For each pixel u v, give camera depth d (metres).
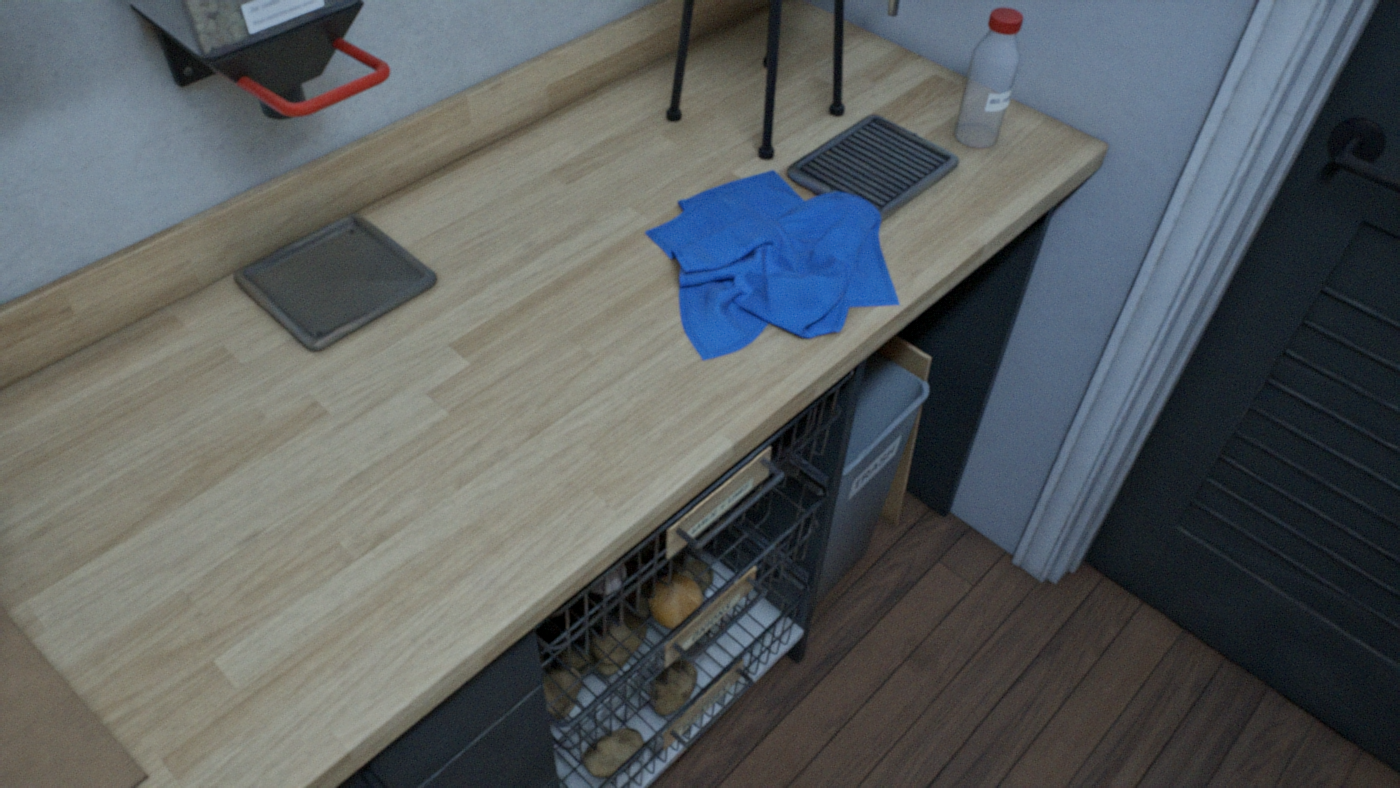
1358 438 1.546
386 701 0.892
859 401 1.899
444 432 1.091
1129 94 1.423
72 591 0.954
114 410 1.098
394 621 0.943
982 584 2.047
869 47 1.633
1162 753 1.828
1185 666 1.941
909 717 1.859
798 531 1.672
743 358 1.175
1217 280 1.524
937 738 1.834
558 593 0.985
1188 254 1.469
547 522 1.019
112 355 1.150
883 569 2.063
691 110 1.502
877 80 1.570
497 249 1.287
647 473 1.063
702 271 1.258
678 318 1.215
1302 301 1.489
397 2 1.230
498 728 1.102
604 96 1.520
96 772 0.840
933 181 1.389
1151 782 1.793
